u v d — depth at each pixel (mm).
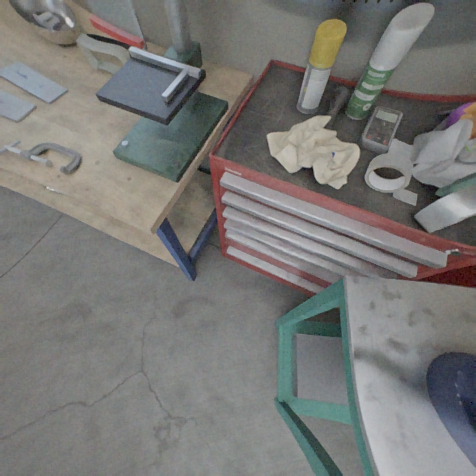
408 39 580
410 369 454
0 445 1249
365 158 686
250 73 935
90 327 1408
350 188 645
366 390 439
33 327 1414
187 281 1514
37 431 1248
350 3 668
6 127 810
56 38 946
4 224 1680
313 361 1109
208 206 1450
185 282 1511
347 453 1193
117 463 1187
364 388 440
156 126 780
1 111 826
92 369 1322
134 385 1290
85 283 1512
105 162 760
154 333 1394
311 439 720
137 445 1201
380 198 632
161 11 904
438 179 638
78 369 1324
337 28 592
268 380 1296
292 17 745
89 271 1543
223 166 693
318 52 609
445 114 744
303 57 811
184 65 628
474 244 580
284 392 1146
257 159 687
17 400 1295
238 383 1291
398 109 762
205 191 1494
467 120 587
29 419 1265
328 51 600
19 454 1231
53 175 740
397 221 605
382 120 704
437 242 583
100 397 1273
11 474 1216
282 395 1151
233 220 879
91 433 1226
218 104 820
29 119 829
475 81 735
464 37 687
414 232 586
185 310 1444
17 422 1267
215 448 1188
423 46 704
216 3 805
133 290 1494
